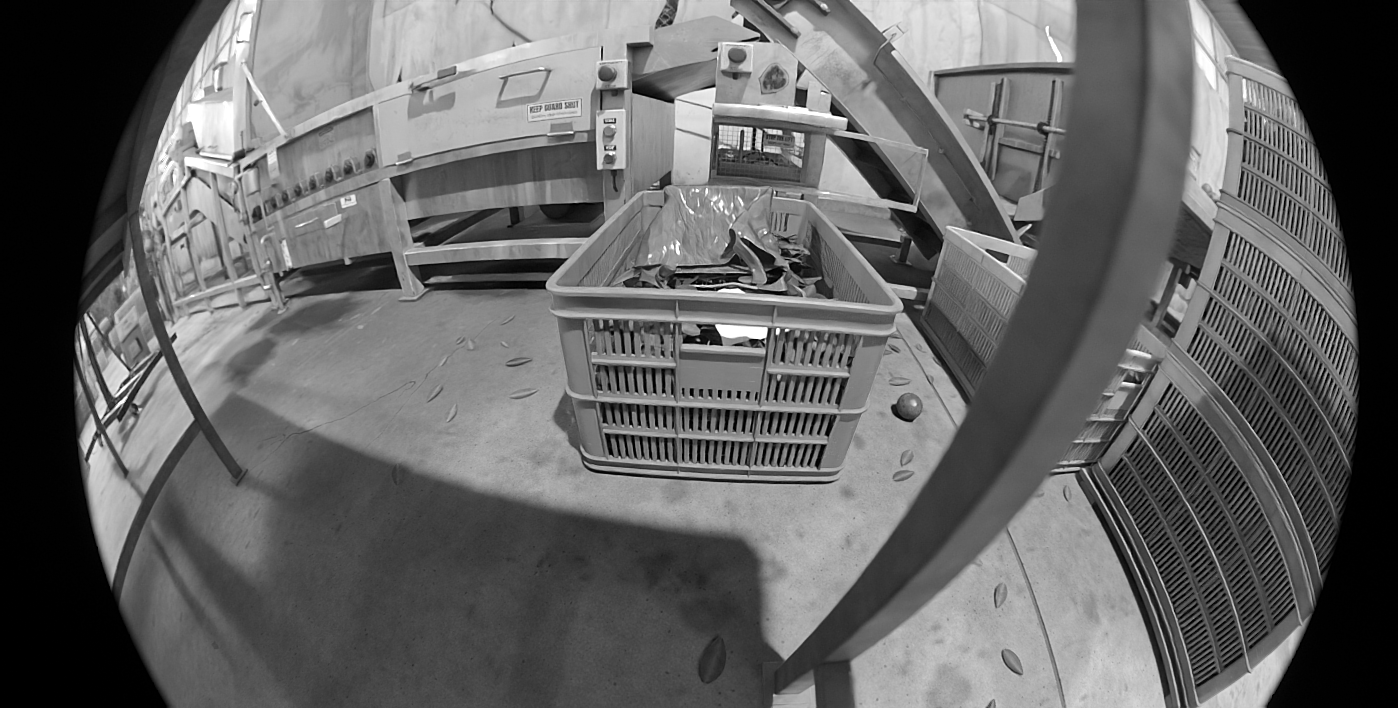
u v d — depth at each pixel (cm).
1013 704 27.8
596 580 44.6
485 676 31.5
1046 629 35.4
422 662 30.3
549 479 57.1
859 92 78.9
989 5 128.2
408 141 75.5
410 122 72.2
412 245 100.5
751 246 79.1
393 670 27.8
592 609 41.3
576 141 81.0
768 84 74.5
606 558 47.4
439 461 56.8
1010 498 10.5
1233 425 20.8
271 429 53.2
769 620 41.8
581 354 46.1
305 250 92.2
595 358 46.4
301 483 45.4
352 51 99.8
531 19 152.5
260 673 15.2
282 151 69.5
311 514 41.3
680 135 211.1
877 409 75.3
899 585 14.7
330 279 129.1
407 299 105.0
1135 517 40.5
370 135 76.3
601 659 36.2
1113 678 24.4
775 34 71.5
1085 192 6.0
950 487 12.3
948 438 68.9
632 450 56.1
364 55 104.3
